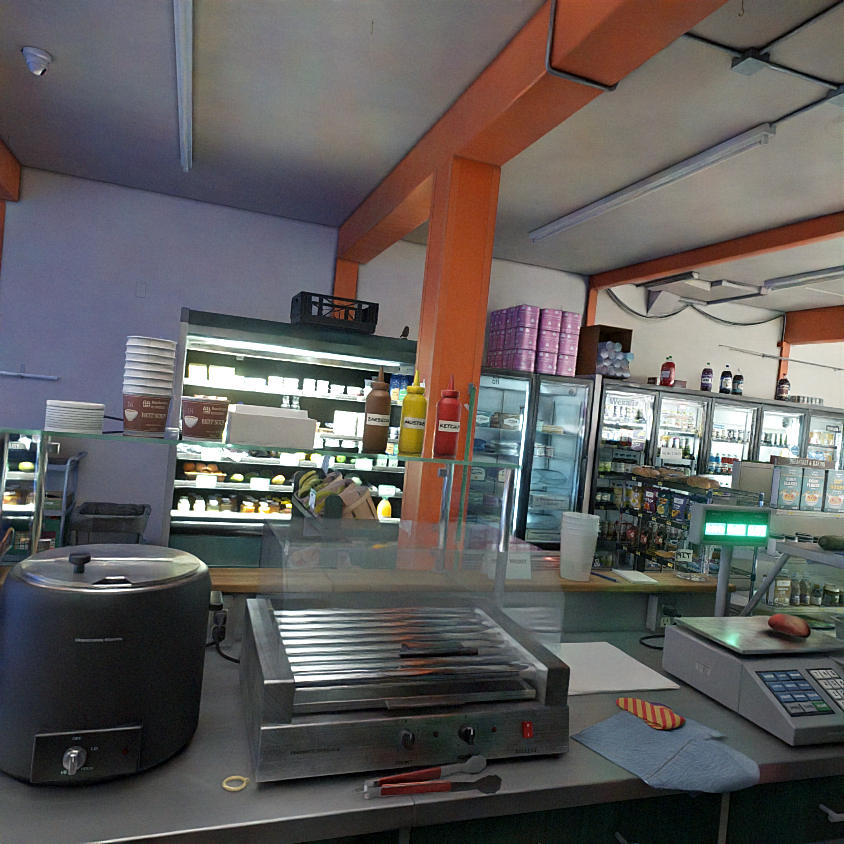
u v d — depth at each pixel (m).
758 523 1.770
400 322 6.318
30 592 0.975
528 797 1.101
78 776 0.963
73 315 5.380
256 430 1.413
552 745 1.197
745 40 2.684
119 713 0.989
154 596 1.012
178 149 4.501
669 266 5.917
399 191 4.273
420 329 3.640
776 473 4.369
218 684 1.381
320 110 3.680
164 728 1.043
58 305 5.340
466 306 3.464
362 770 1.075
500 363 6.309
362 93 3.433
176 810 0.960
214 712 1.259
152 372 1.345
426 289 3.611
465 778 1.115
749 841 1.310
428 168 3.747
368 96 3.459
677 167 3.929
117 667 0.982
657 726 1.364
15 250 5.222
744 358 7.765
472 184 3.438
